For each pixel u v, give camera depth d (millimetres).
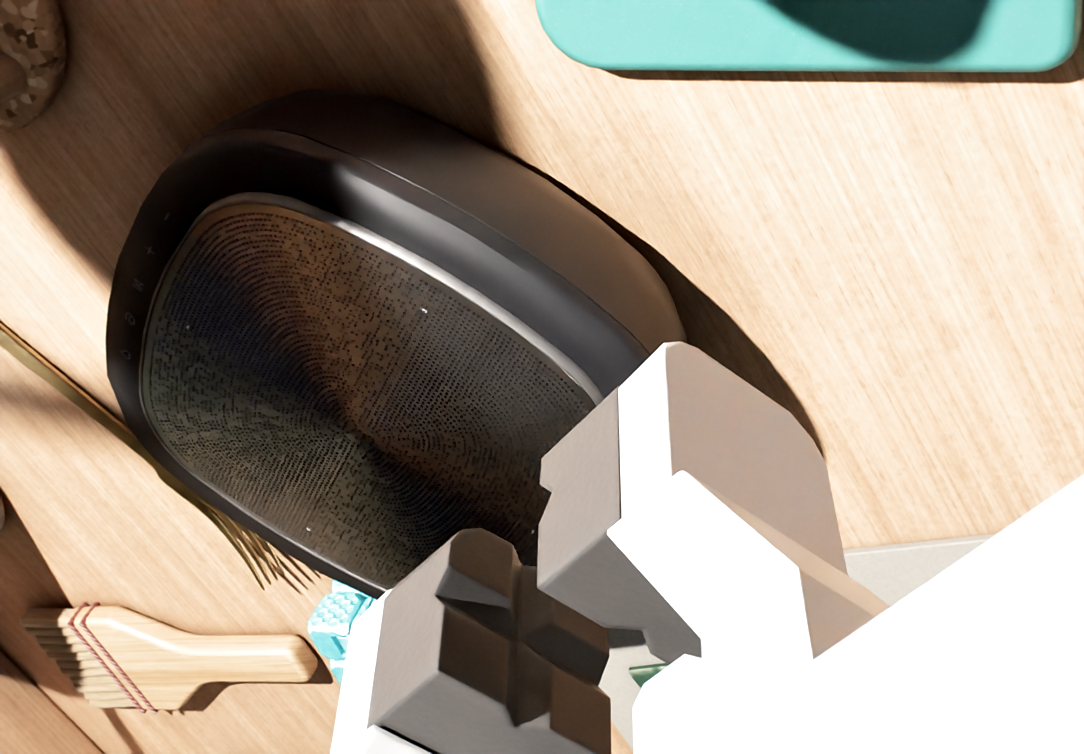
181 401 479
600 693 126
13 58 471
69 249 545
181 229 432
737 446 111
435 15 421
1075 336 414
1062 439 439
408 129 419
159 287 447
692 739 82
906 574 495
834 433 469
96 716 787
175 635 690
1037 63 355
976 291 416
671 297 443
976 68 362
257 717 725
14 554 706
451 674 116
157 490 628
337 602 584
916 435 458
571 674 126
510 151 442
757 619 83
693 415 110
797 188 415
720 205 428
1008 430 444
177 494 624
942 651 59
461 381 424
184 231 432
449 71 431
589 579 108
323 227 406
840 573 104
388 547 489
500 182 417
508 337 407
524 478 442
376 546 492
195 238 427
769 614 82
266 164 404
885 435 462
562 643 128
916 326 431
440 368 423
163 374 473
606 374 409
